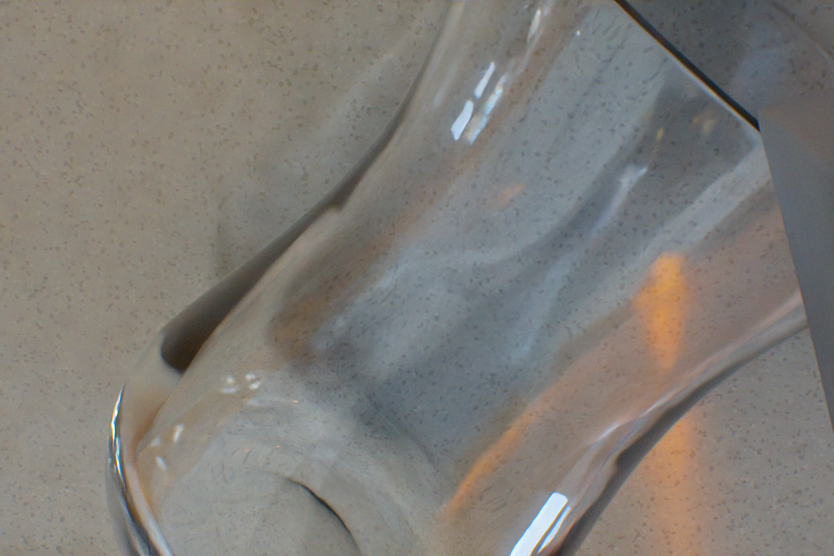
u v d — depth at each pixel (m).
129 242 0.174
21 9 0.163
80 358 0.183
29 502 0.194
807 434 0.177
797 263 0.099
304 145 0.167
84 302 0.179
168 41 0.163
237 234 0.172
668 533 0.185
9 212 0.174
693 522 0.184
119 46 0.163
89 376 0.184
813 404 0.175
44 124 0.169
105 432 0.187
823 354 0.100
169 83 0.165
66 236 0.175
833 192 0.072
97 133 0.168
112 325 0.180
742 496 0.182
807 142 0.079
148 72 0.164
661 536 0.186
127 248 0.175
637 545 0.187
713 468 0.180
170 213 0.172
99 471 0.190
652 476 0.182
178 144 0.168
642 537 0.186
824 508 0.181
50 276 0.178
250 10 0.160
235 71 0.163
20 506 0.194
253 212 0.171
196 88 0.165
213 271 0.175
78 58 0.165
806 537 0.184
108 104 0.167
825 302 0.089
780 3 0.153
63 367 0.183
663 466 0.181
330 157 0.167
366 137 0.165
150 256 0.175
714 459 0.180
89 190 0.172
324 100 0.164
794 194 0.089
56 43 0.164
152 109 0.166
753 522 0.183
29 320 0.181
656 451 0.180
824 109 0.086
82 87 0.166
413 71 0.161
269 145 0.167
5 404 0.187
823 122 0.082
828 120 0.082
